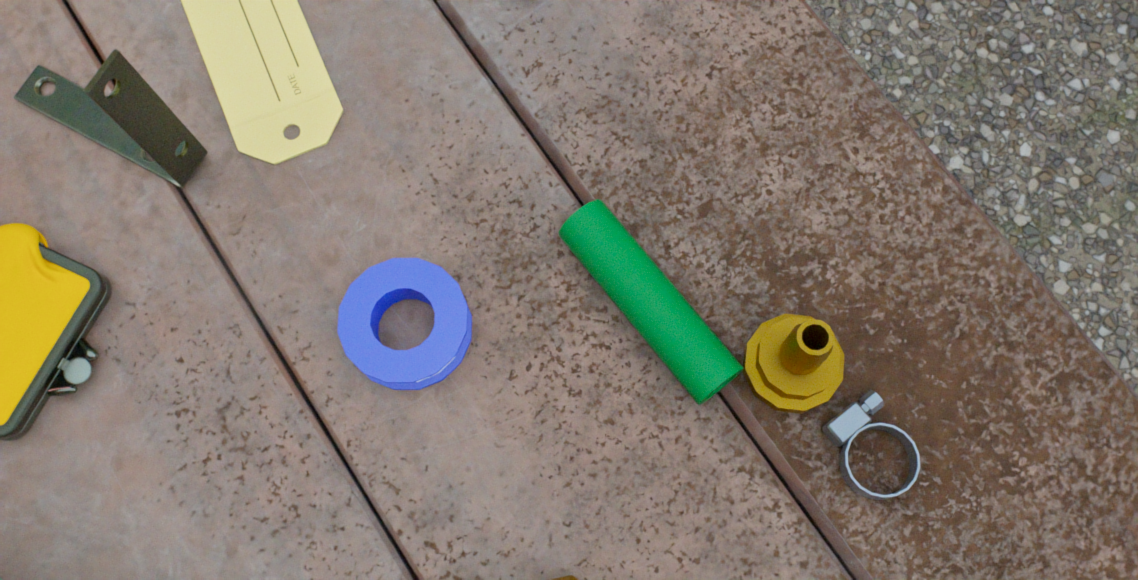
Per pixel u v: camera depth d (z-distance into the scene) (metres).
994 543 0.403
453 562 0.404
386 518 0.411
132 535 0.410
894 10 1.437
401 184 0.450
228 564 0.406
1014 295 0.431
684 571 0.403
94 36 0.473
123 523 0.411
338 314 0.434
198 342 0.432
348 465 0.430
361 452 0.418
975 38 1.423
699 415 0.420
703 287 0.435
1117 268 1.328
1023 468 0.411
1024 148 1.374
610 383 0.423
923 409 0.418
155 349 0.431
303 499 0.413
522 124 0.470
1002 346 0.426
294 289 0.438
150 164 0.450
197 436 0.421
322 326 0.433
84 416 0.424
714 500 0.410
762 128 0.454
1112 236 1.340
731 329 0.430
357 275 0.439
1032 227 1.345
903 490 0.399
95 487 0.415
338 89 0.463
